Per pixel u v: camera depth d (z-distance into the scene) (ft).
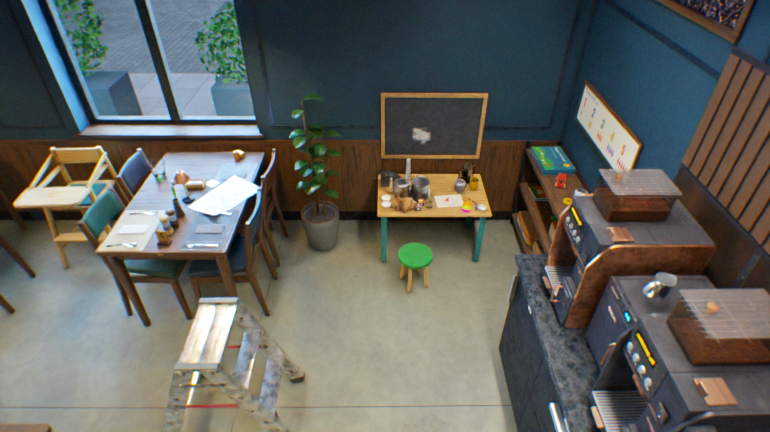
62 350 9.955
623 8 8.887
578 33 10.409
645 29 8.102
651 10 7.947
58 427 8.619
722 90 6.208
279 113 11.504
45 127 11.597
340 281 11.687
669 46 7.416
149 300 11.106
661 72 7.670
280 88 11.101
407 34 10.366
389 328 10.555
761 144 5.561
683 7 7.008
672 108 7.379
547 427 6.801
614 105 9.260
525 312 7.887
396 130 11.810
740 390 4.340
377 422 8.806
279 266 12.078
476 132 11.884
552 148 11.706
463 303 11.168
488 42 10.505
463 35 10.399
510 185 12.970
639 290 5.864
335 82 11.032
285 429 8.110
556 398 6.449
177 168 11.246
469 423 8.812
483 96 11.240
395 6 9.992
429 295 11.356
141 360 9.796
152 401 9.068
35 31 10.162
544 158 11.316
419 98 11.280
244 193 10.432
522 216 12.821
